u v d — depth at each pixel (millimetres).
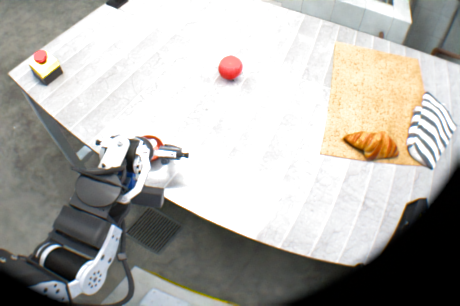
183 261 850
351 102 634
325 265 705
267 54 825
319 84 707
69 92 732
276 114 646
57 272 204
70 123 646
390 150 454
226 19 978
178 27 956
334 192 442
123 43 900
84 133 623
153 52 861
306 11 1294
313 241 357
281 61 796
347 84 687
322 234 365
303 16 965
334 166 496
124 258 261
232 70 713
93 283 209
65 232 258
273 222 415
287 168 518
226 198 477
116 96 723
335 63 759
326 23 922
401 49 766
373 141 479
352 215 381
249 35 902
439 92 579
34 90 733
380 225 334
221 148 583
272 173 513
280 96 691
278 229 399
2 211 968
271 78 746
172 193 495
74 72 797
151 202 379
